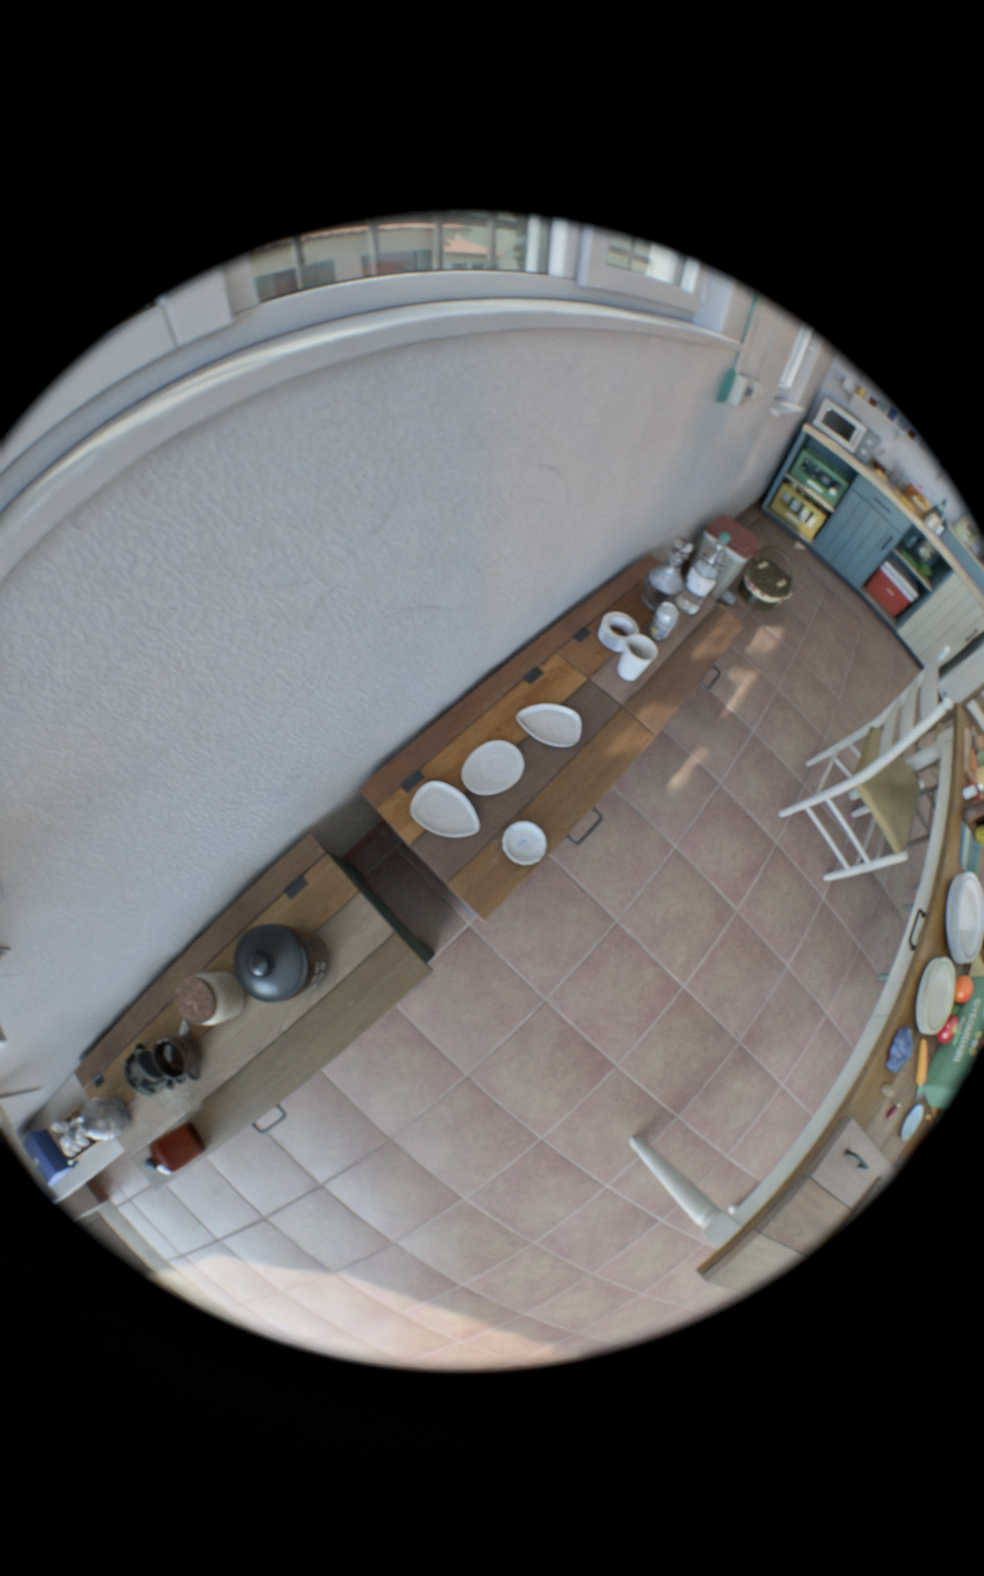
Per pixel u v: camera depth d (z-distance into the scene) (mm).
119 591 290
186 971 832
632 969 1264
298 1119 1082
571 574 1038
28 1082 538
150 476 231
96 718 358
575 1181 1005
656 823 1433
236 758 615
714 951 1273
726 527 1487
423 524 543
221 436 252
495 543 702
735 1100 1071
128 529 253
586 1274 823
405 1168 1032
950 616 1306
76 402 137
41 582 211
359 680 727
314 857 933
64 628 261
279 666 552
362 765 978
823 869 1357
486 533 660
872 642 1829
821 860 1371
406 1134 1080
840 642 1795
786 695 1638
